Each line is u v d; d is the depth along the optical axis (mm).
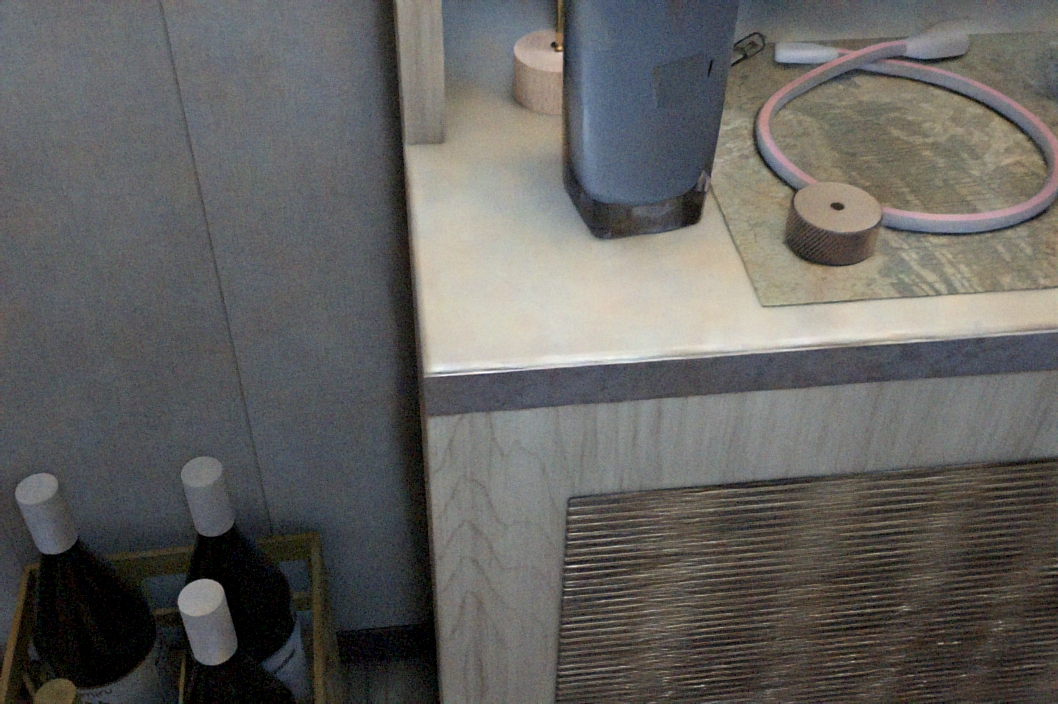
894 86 599
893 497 531
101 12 766
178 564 1120
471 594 545
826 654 616
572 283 474
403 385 1030
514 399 447
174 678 1150
